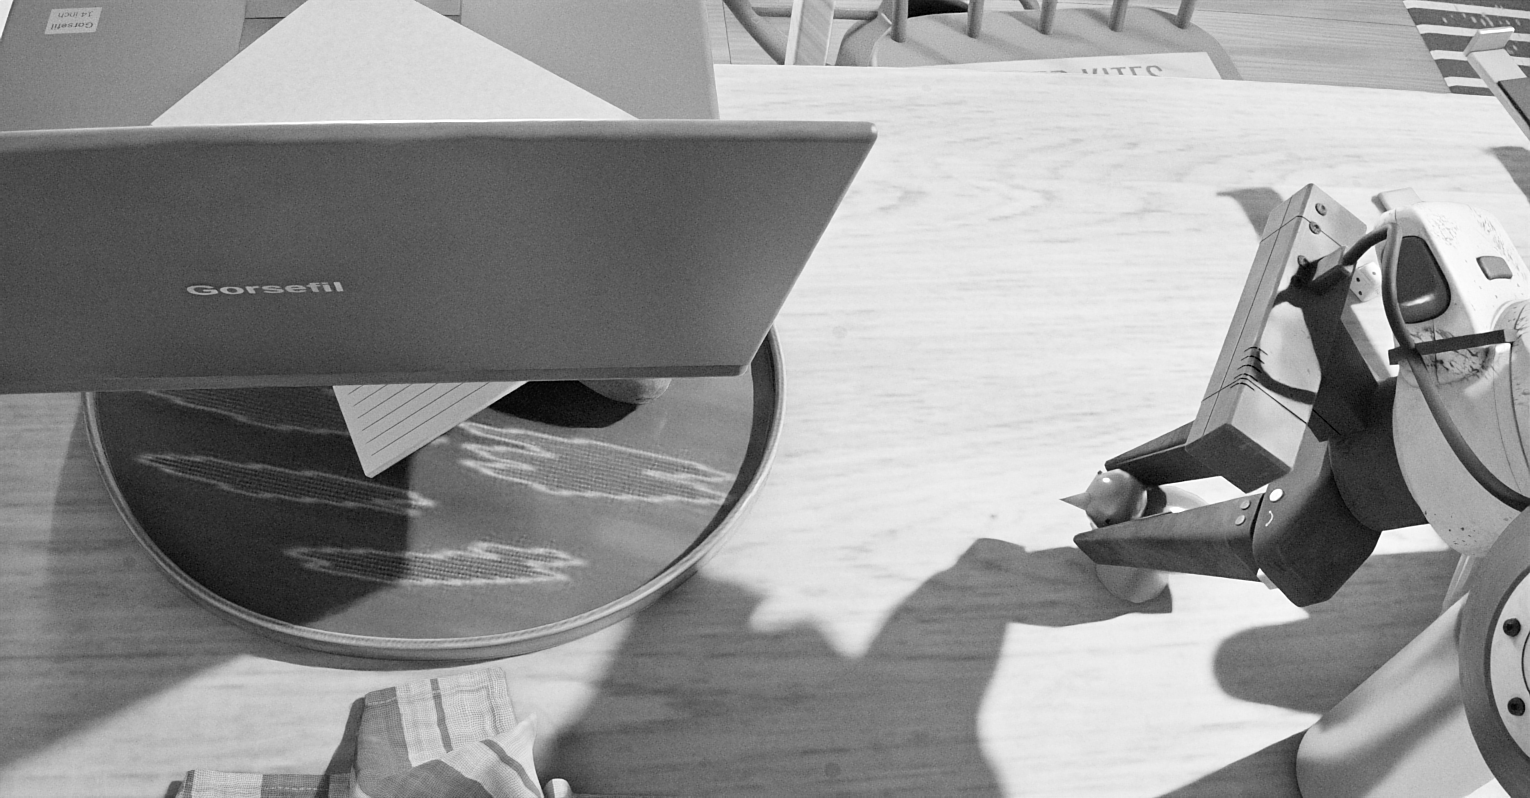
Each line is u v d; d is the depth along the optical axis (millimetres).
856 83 858
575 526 667
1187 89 894
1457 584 649
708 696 635
